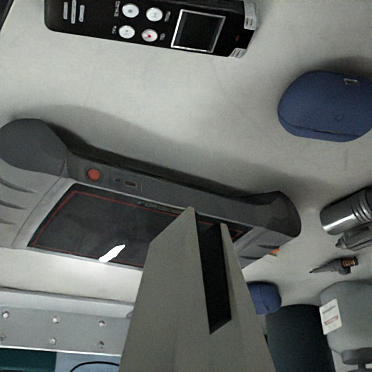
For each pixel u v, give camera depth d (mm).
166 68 289
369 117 296
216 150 358
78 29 250
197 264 132
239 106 319
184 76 295
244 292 136
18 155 304
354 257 518
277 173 386
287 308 641
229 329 129
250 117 329
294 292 607
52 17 243
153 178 349
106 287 574
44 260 507
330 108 288
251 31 254
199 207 358
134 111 320
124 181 336
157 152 358
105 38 255
